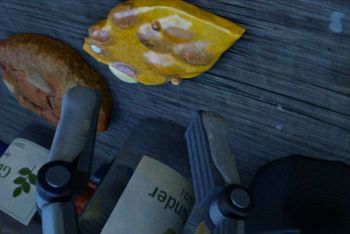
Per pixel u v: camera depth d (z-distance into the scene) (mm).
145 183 186
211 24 129
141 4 137
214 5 128
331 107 144
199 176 117
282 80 144
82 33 179
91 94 114
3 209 272
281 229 146
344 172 166
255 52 138
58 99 204
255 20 126
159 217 181
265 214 167
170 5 131
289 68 137
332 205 156
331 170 169
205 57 141
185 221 200
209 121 125
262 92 156
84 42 184
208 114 128
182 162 253
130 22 143
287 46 129
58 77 190
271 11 120
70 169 92
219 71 157
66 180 89
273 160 198
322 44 121
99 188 197
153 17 138
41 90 206
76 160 98
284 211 155
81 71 195
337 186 162
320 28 116
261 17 124
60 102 206
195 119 129
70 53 190
